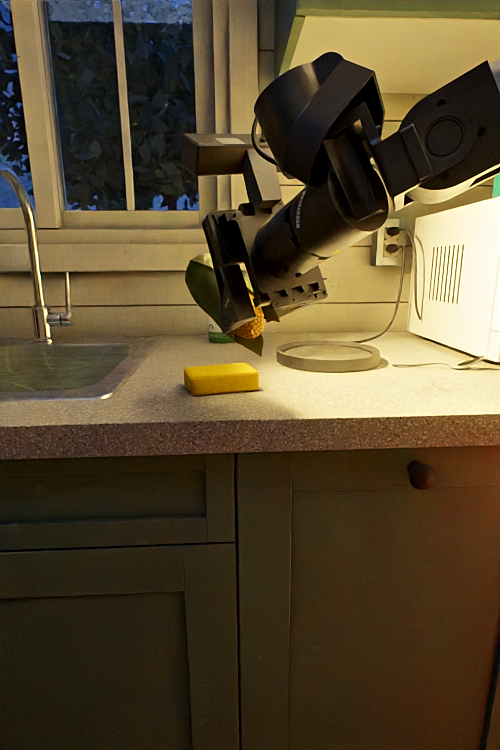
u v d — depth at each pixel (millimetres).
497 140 255
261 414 493
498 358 679
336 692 640
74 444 473
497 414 490
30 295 1050
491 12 671
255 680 617
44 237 1019
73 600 578
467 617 619
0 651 592
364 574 591
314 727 655
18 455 473
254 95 953
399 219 1010
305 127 288
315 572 586
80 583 563
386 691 645
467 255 757
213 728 635
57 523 540
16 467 519
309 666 626
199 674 609
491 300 691
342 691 640
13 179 840
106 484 539
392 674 637
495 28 713
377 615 609
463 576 601
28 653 595
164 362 766
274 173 386
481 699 658
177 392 582
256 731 640
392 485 551
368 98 306
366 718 656
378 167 321
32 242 924
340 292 1087
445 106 253
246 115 962
